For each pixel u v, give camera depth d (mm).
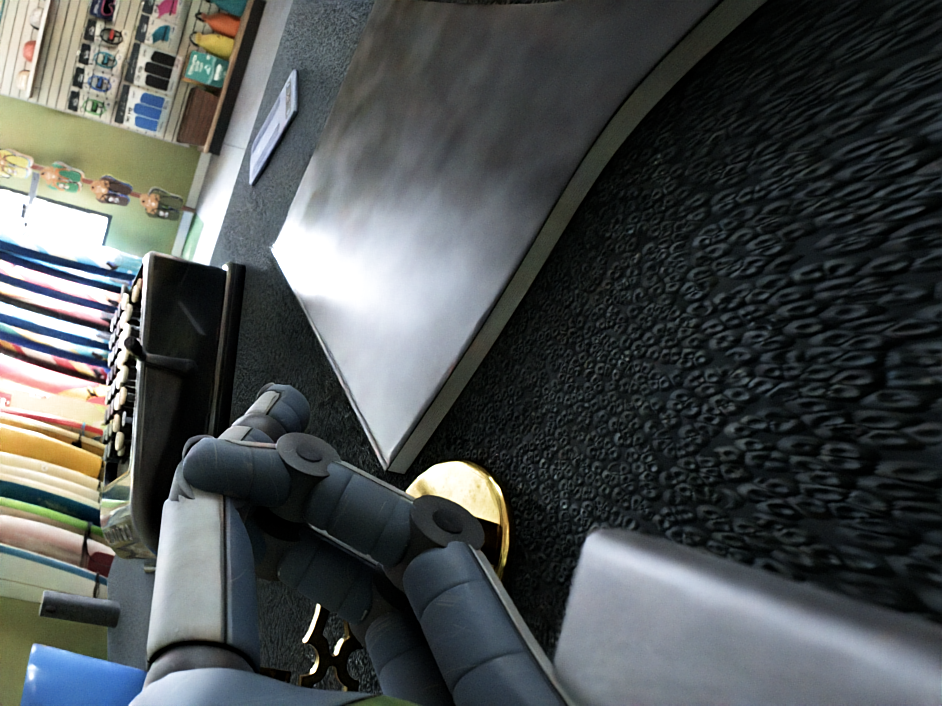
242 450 142
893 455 114
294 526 155
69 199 5098
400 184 269
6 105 4773
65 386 5142
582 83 171
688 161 148
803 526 118
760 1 150
